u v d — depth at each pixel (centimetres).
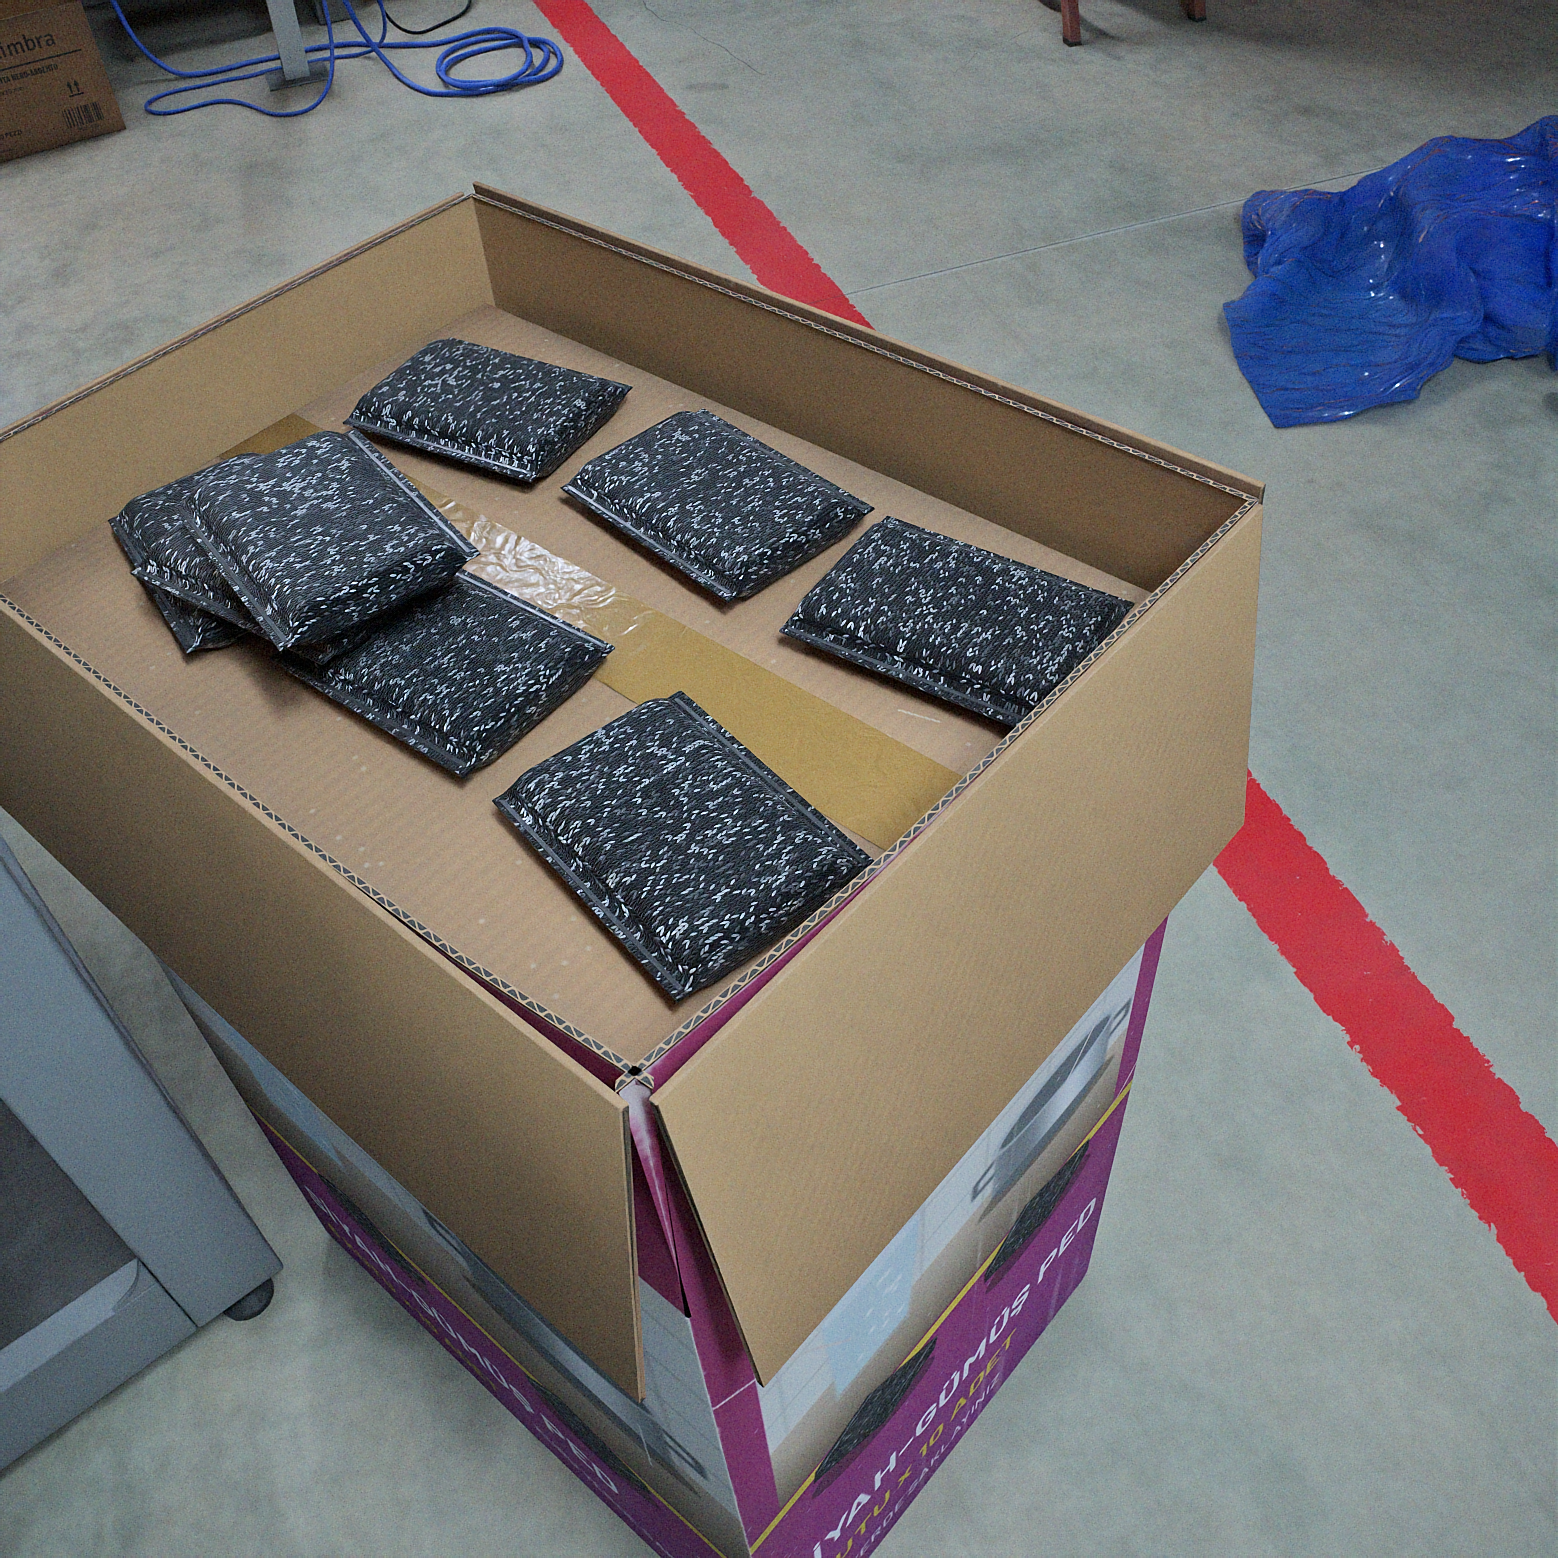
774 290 215.5
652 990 51.2
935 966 51.2
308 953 52.6
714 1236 46.5
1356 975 128.2
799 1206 50.1
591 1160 44.2
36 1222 107.1
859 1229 54.3
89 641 66.1
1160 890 64.7
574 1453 96.5
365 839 56.8
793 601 64.9
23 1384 99.3
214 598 62.4
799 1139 48.4
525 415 72.7
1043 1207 88.1
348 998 52.1
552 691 59.8
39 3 279.3
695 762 55.7
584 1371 73.7
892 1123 53.1
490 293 86.4
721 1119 44.3
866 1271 66.1
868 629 60.5
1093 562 66.8
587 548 68.4
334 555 59.1
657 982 51.4
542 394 73.9
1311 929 131.9
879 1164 53.5
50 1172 109.9
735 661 62.4
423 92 275.4
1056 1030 61.5
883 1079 51.3
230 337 74.7
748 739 59.2
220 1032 89.6
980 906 52.1
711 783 54.9
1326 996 126.9
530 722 59.5
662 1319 54.9
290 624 57.1
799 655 62.5
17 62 259.3
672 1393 62.0
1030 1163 80.5
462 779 58.7
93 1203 94.6
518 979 51.9
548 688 59.7
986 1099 58.7
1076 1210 96.4
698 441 70.1
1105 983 63.8
